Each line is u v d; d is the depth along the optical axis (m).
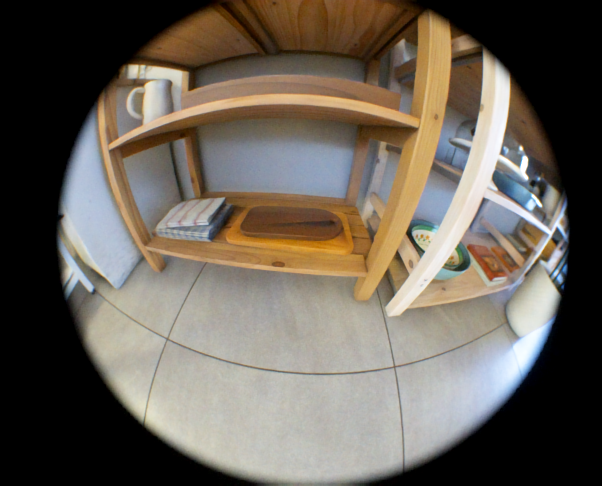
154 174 0.489
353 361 0.313
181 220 0.388
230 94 0.187
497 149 0.127
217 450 0.092
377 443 0.137
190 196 0.739
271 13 0.124
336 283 0.506
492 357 0.229
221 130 0.550
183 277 0.445
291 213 0.512
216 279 0.466
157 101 0.188
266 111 0.265
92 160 0.160
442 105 0.152
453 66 0.148
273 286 0.476
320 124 0.553
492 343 0.270
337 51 0.320
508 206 0.183
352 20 0.145
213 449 0.091
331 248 0.419
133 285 0.357
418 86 0.157
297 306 0.431
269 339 0.345
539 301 0.173
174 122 0.187
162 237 0.404
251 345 0.325
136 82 0.185
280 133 0.575
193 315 0.352
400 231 0.301
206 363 0.261
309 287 0.487
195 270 0.478
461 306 0.421
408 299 0.358
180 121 0.199
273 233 0.422
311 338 0.359
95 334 0.145
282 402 0.225
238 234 0.431
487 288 0.414
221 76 0.398
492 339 0.282
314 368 0.297
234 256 0.385
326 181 0.702
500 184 0.308
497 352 0.234
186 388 0.193
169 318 0.321
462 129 0.473
